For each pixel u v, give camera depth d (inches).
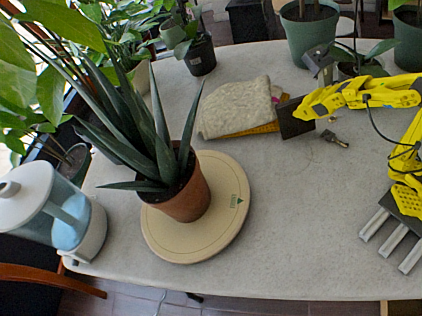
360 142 26.10
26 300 41.14
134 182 16.52
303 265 21.68
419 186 20.47
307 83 29.58
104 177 25.95
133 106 12.61
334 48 23.60
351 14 85.22
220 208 22.64
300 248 22.23
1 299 38.06
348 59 23.76
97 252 21.87
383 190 24.03
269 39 58.25
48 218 15.74
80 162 30.97
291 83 29.67
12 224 14.17
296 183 24.56
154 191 17.93
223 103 25.82
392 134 26.41
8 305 38.84
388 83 16.20
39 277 32.53
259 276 21.42
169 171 16.82
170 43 48.88
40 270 32.72
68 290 49.01
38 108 25.86
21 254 40.51
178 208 19.41
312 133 26.69
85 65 11.07
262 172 25.12
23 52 12.01
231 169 24.11
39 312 43.15
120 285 49.95
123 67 25.96
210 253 21.16
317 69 19.19
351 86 17.38
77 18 13.79
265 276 21.41
